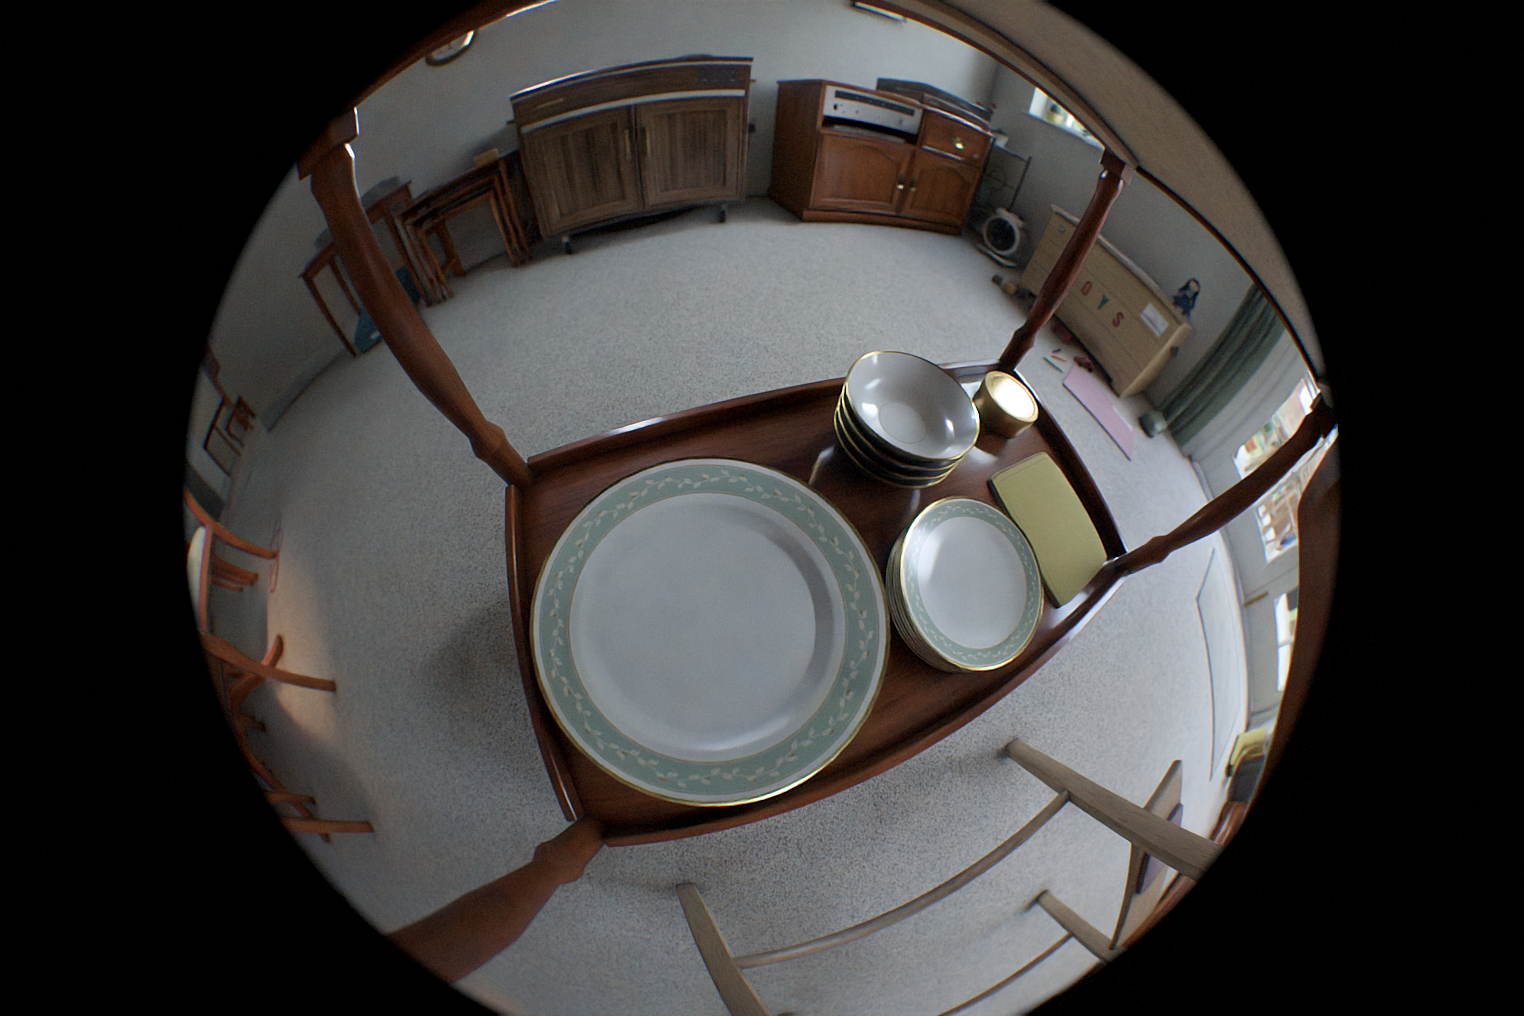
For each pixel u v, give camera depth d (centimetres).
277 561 36.6
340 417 64.5
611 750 19.1
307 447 58.0
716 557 27.2
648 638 24.1
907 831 34.8
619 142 65.2
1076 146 55.9
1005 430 39.4
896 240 116.3
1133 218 56.2
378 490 53.8
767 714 22.2
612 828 19.6
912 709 26.0
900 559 27.6
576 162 66.0
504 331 78.4
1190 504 68.0
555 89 37.7
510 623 46.0
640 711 21.6
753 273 91.6
